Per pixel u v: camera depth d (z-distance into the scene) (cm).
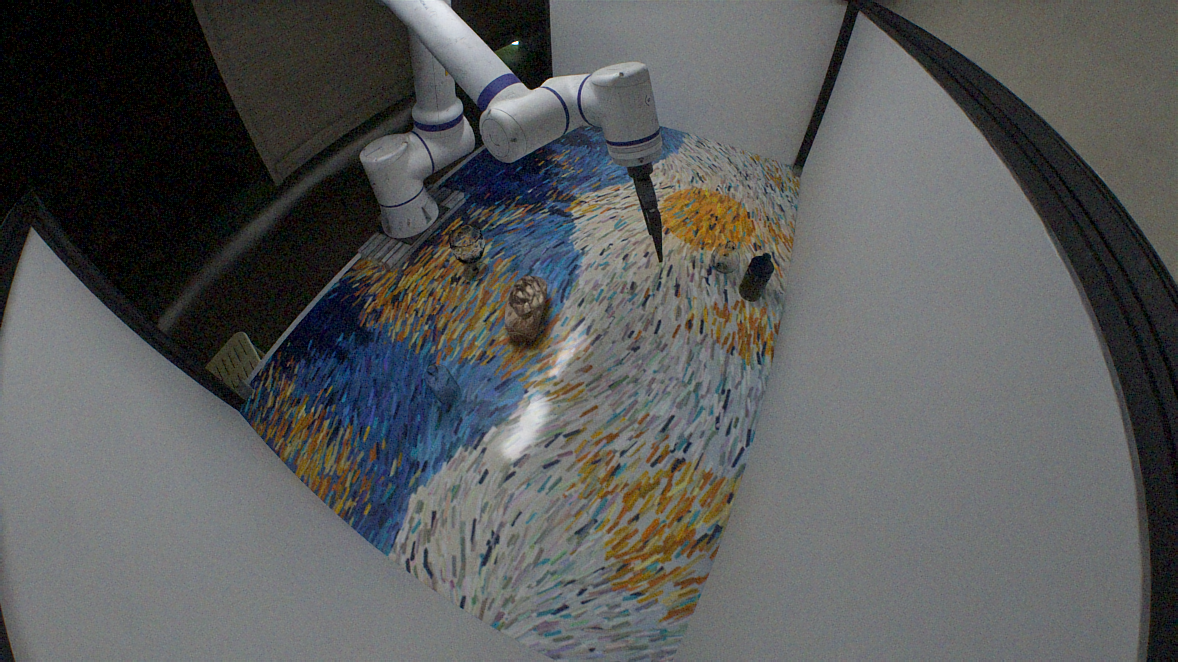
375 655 26.4
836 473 38.2
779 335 97.5
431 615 47.7
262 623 18.7
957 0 37.8
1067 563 7.5
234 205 267.3
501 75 55.8
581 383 90.8
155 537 15.9
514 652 50.2
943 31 44.7
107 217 122.6
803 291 87.3
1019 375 16.0
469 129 110.0
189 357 63.4
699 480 77.3
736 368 93.5
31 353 12.1
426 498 73.4
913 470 24.5
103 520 11.4
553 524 71.8
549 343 97.1
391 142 97.2
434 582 63.2
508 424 84.3
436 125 98.2
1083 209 10.1
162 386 43.2
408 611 43.7
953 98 30.4
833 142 97.3
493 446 81.2
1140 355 5.6
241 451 55.0
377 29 150.3
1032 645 6.8
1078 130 15.7
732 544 62.0
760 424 81.9
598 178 139.7
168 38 85.3
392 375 90.4
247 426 75.3
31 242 19.0
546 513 73.1
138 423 26.7
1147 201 8.8
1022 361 16.1
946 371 24.8
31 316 14.1
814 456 46.5
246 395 82.8
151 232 159.0
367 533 67.5
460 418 84.7
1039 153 13.9
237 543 26.9
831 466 40.2
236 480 41.4
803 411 58.2
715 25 121.2
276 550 32.8
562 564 67.0
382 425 82.5
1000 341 18.9
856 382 42.6
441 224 124.0
